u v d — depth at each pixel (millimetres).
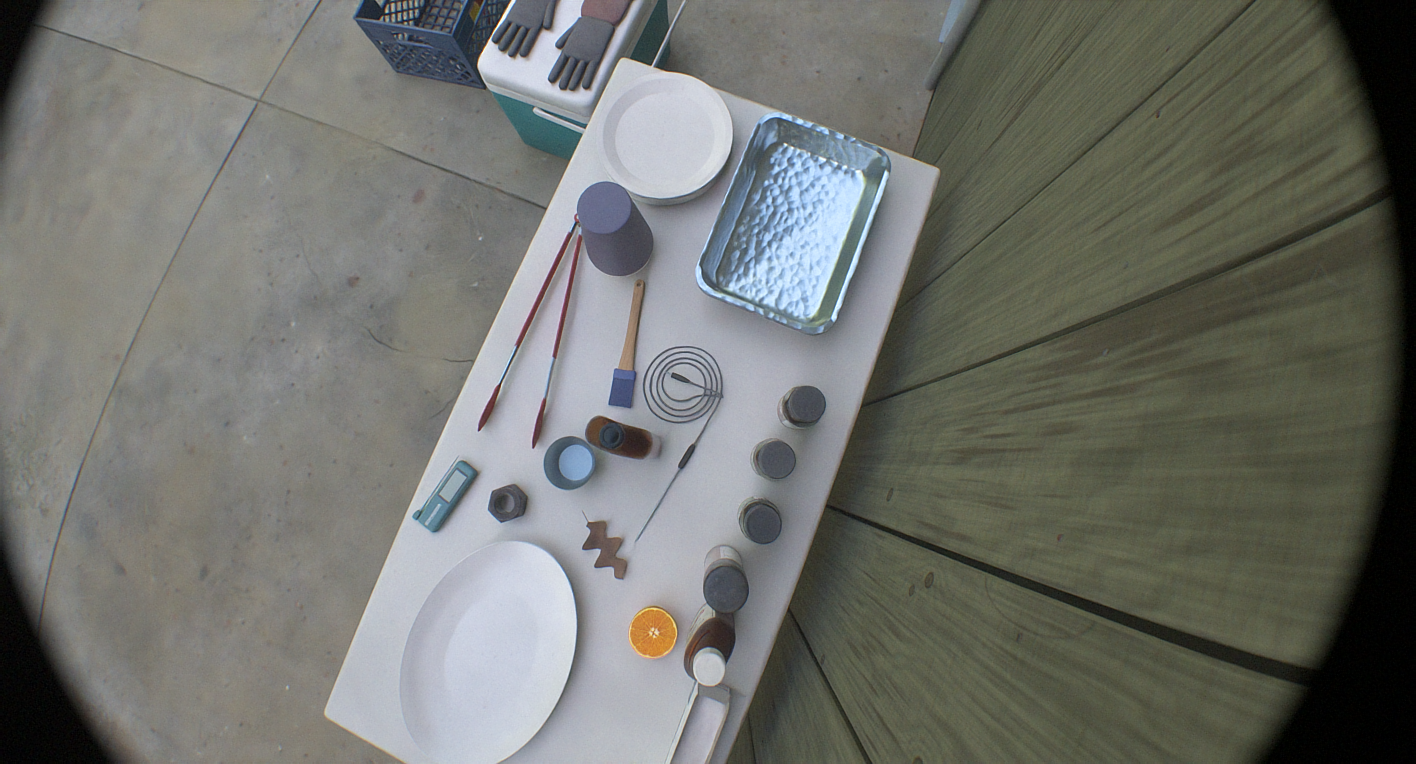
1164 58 471
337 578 1662
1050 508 419
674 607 923
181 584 1671
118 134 2005
